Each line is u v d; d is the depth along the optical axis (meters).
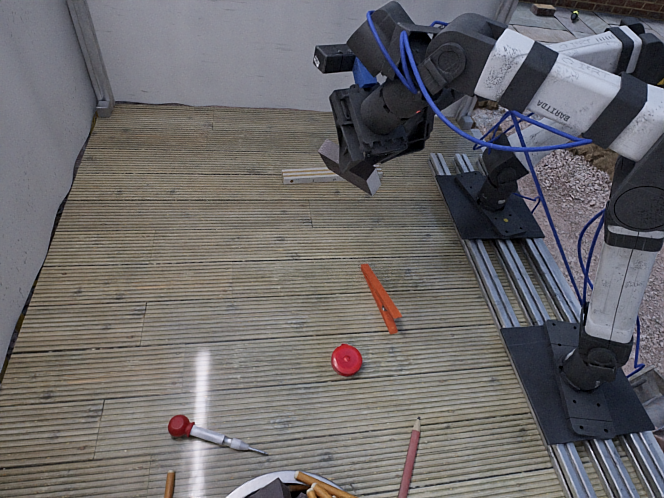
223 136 1.037
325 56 0.551
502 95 0.444
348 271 0.825
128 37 0.952
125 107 1.058
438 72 0.448
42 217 0.753
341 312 0.764
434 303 0.805
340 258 0.843
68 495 0.532
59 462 0.553
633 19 0.684
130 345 0.670
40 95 0.758
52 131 0.796
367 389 0.679
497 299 0.793
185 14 0.930
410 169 1.057
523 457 0.643
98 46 0.944
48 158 0.775
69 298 0.706
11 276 0.650
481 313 0.805
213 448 0.592
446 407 0.677
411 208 0.966
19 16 0.690
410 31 0.450
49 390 0.609
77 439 0.574
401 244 0.890
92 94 1.010
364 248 0.869
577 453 0.627
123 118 1.029
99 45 0.961
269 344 0.705
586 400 0.668
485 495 0.601
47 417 0.586
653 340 1.794
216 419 0.617
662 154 0.393
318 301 0.772
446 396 0.689
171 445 0.586
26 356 0.635
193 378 0.651
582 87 0.410
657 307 1.926
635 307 0.538
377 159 0.661
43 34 0.765
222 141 1.024
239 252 0.818
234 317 0.727
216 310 0.731
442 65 0.447
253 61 1.037
